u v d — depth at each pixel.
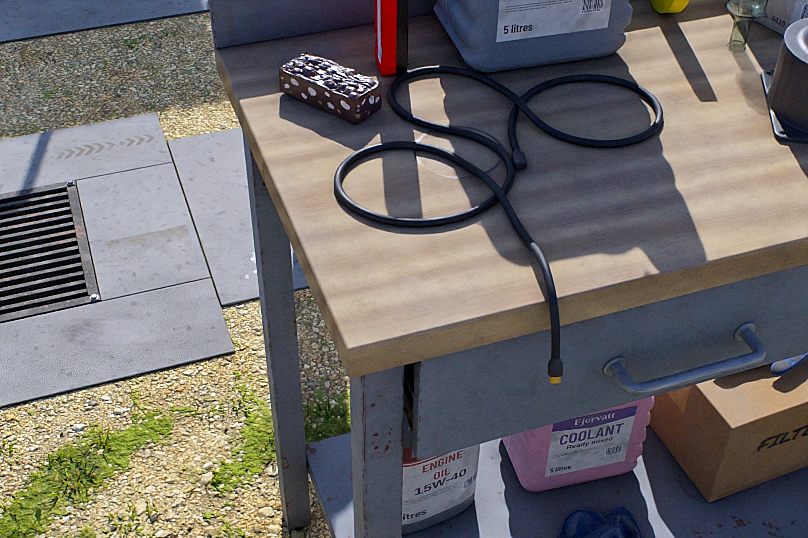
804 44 1.055
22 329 2.064
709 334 1.019
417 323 0.865
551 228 0.957
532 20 1.115
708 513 1.575
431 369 0.913
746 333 1.025
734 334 1.030
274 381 1.499
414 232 0.951
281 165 1.024
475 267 0.917
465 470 1.502
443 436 0.979
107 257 2.225
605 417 1.511
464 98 1.116
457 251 0.932
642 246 0.940
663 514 1.573
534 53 1.143
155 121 2.602
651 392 0.974
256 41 1.194
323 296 0.891
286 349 1.467
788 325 1.055
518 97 1.091
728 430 1.487
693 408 1.559
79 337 2.048
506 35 1.118
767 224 0.966
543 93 1.125
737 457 1.533
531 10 1.107
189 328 2.072
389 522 1.065
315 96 1.086
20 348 2.026
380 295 0.889
